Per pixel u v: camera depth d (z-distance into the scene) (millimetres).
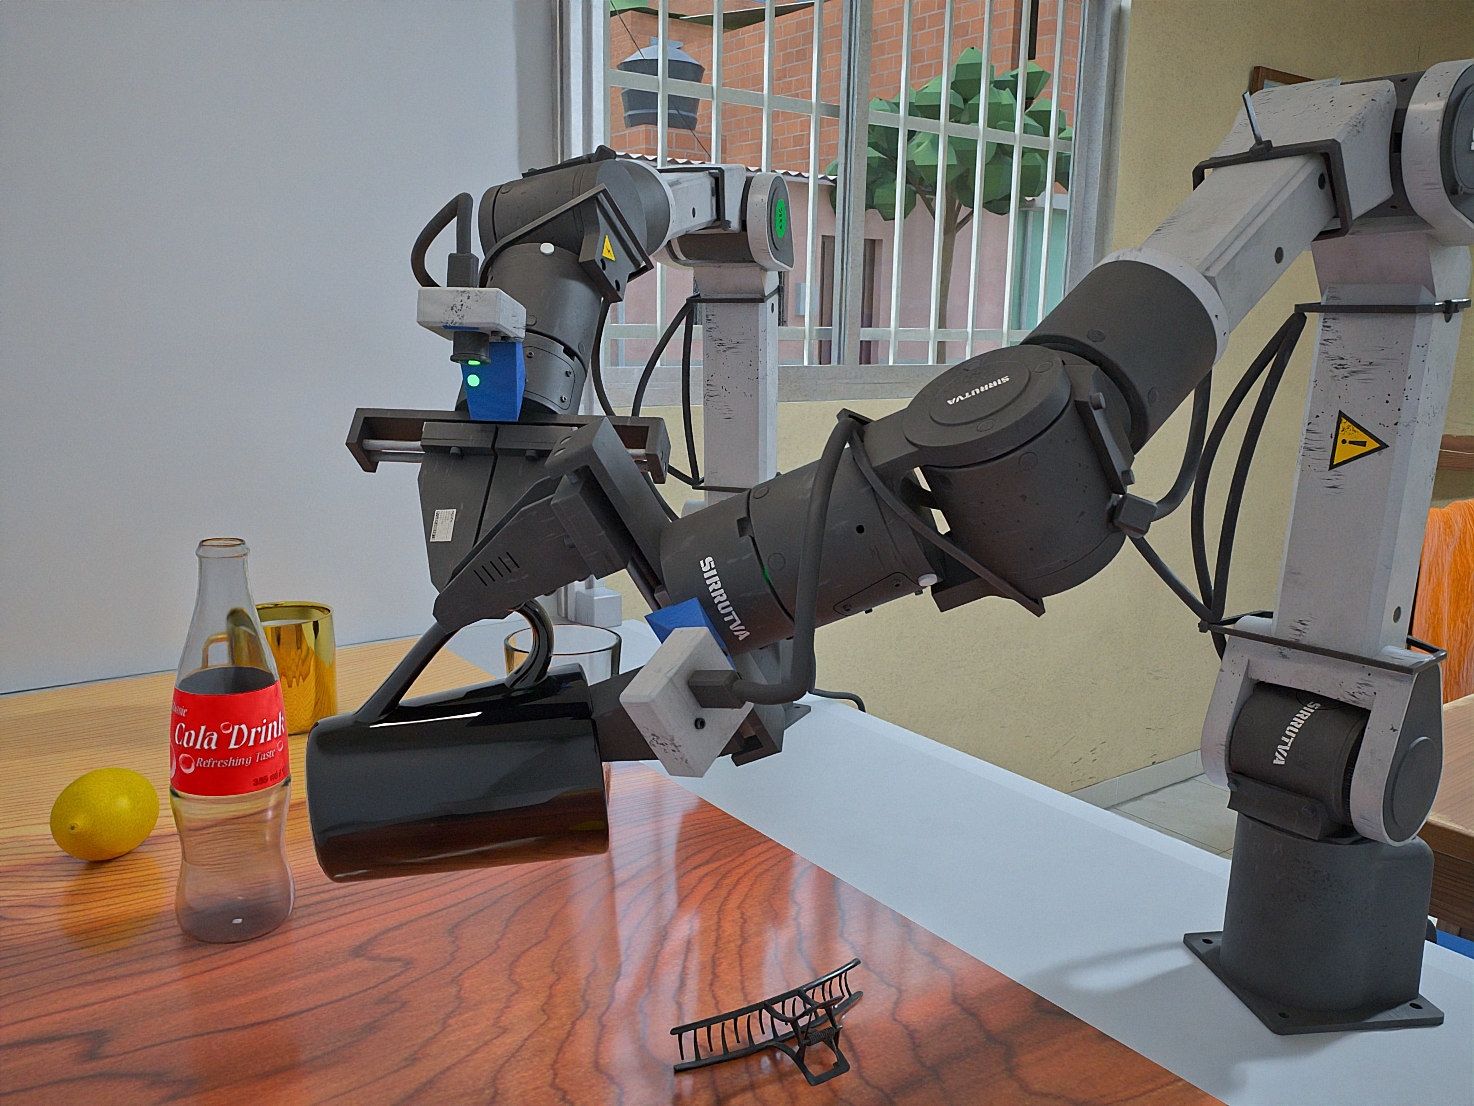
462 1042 546
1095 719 2821
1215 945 642
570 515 426
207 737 598
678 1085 518
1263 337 2967
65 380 1019
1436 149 471
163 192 1039
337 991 585
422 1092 510
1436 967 638
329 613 951
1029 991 596
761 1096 512
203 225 1062
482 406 541
